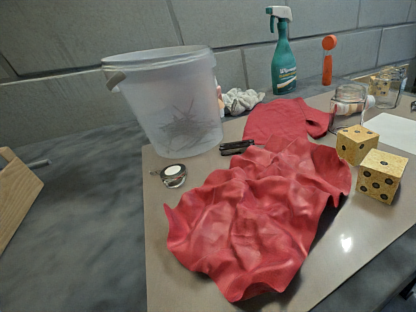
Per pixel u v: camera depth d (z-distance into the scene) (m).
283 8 0.617
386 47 1.129
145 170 0.399
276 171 0.333
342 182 0.304
